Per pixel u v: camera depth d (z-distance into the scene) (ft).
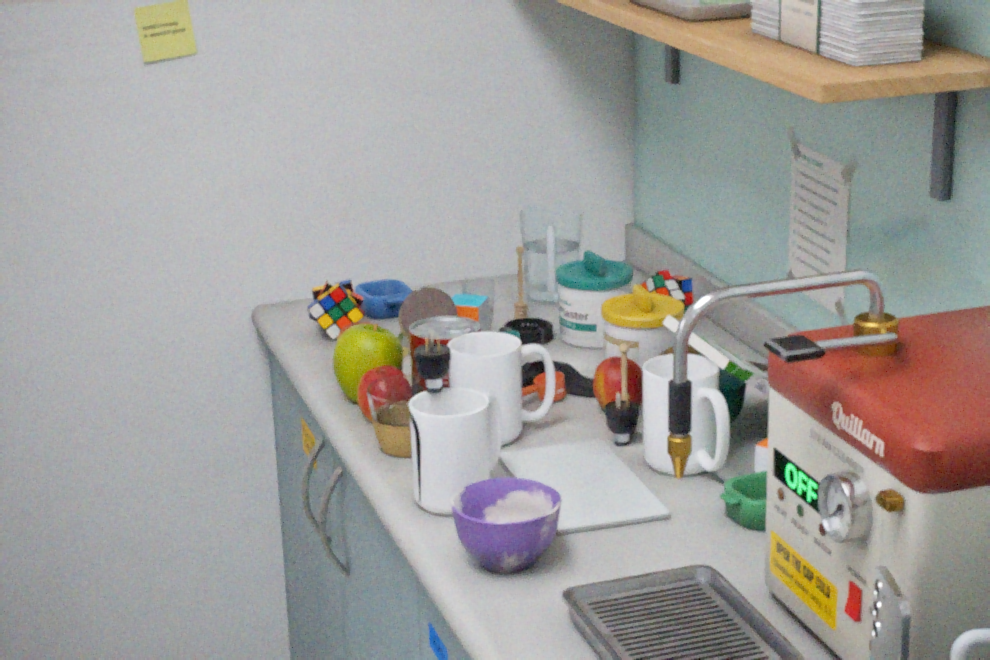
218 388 8.749
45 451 8.570
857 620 5.034
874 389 4.921
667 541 6.070
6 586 8.716
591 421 7.124
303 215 8.616
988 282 6.119
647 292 7.414
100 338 8.485
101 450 8.657
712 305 4.996
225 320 8.654
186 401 8.718
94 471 8.678
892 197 6.662
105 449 8.662
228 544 9.021
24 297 8.311
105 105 8.159
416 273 8.893
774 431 5.423
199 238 8.489
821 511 5.052
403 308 7.914
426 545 6.090
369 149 8.620
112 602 8.918
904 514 4.726
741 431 6.984
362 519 7.121
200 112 8.306
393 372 7.110
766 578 5.614
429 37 8.543
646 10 7.067
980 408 4.767
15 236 8.212
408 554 6.121
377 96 8.551
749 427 7.021
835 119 7.005
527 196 8.955
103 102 8.152
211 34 8.212
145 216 8.374
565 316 7.964
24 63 7.990
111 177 8.268
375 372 7.107
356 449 6.919
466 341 6.983
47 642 8.874
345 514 7.438
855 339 4.966
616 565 5.908
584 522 6.169
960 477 4.644
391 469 6.718
